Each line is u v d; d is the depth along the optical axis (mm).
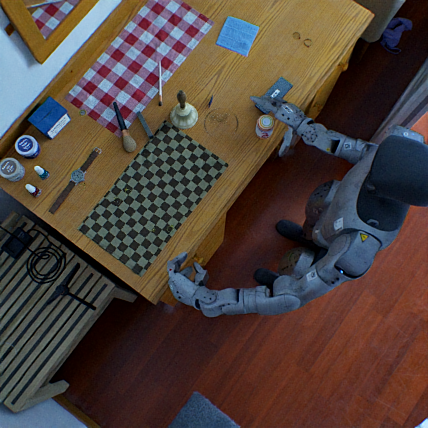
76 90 1496
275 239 2157
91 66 1512
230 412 2011
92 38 1471
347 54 1687
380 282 2114
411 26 2339
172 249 1393
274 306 1132
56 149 1458
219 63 1511
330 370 2041
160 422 2005
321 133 1303
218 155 1450
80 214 1416
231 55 1516
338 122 2267
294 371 2042
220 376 2040
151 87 1495
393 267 2127
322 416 2004
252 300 1147
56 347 1583
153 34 1532
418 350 2055
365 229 1018
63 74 1452
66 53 1430
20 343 1589
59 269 1637
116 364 2053
